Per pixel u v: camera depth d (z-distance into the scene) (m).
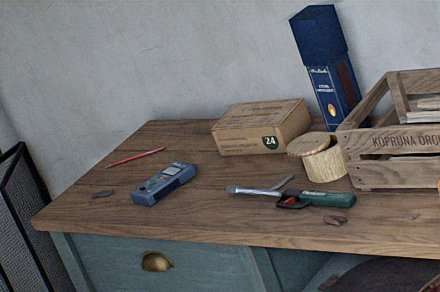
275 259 2.211
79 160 3.053
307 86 2.440
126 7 2.633
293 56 2.418
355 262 2.302
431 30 2.181
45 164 3.154
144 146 2.628
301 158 2.286
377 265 2.183
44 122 3.053
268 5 2.383
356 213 2.012
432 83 2.137
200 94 2.645
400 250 1.883
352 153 2.032
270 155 2.349
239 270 2.205
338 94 2.213
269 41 2.434
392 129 1.956
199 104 2.665
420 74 2.140
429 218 1.912
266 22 2.411
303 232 2.017
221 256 2.214
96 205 2.427
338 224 1.994
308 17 2.166
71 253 2.493
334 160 2.138
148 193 2.323
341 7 2.275
